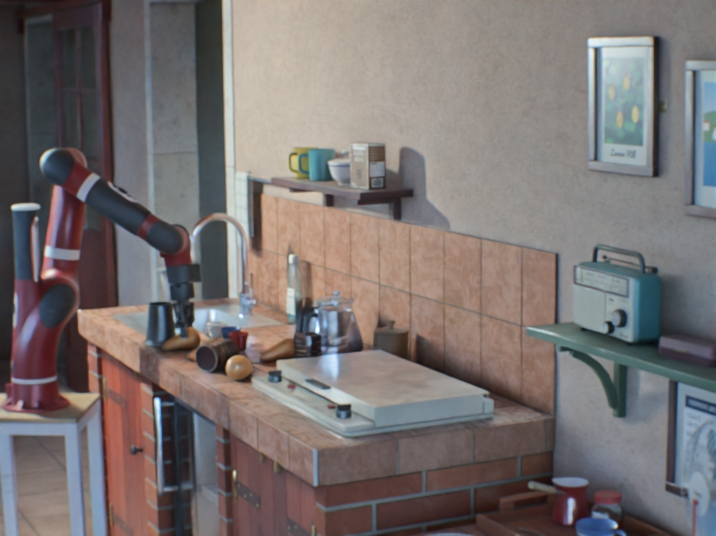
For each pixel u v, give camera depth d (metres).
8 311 8.622
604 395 3.247
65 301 4.161
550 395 3.439
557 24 3.303
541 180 3.421
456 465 3.342
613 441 3.226
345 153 4.191
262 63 4.987
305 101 4.669
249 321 4.769
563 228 3.350
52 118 8.484
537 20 3.379
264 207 5.044
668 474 3.012
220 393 3.732
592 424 3.299
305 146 4.696
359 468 3.219
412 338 4.080
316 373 3.654
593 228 3.238
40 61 8.406
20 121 8.504
